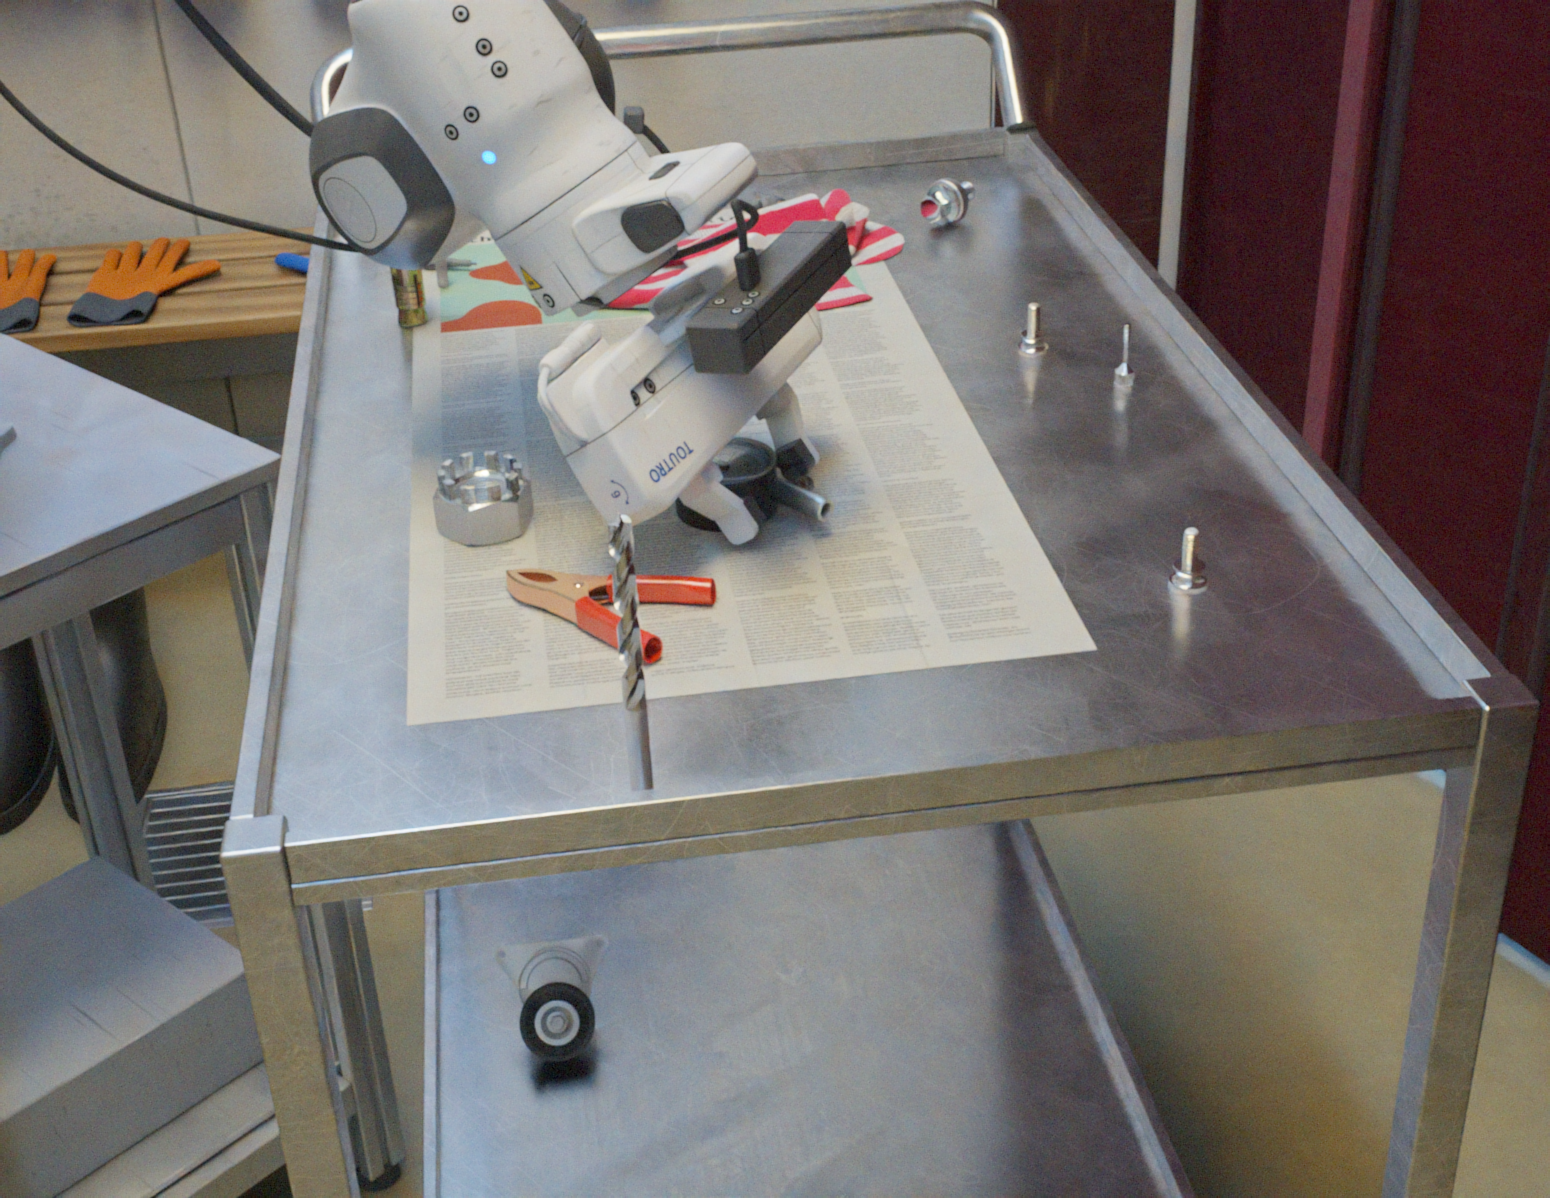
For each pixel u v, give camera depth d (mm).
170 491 1438
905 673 940
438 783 877
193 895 2221
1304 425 2596
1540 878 1995
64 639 1808
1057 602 990
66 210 2751
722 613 993
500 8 962
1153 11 2831
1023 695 920
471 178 992
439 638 982
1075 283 1351
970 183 1465
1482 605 2184
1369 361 2218
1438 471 2183
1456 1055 962
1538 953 2028
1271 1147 1842
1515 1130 1851
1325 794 2304
